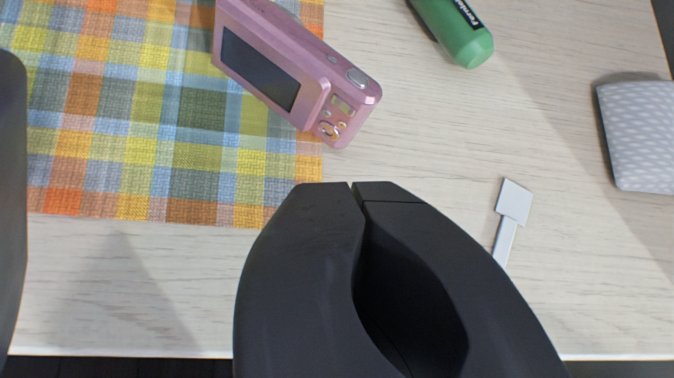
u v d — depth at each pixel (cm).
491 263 12.0
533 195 32.9
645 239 34.2
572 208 33.4
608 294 31.9
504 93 35.2
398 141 31.5
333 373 9.2
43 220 24.5
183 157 27.3
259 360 9.3
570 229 32.8
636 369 44.9
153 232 25.8
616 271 32.7
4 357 11.0
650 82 35.9
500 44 36.7
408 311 13.1
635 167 33.8
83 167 25.7
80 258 24.4
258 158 28.4
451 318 11.0
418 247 12.3
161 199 26.2
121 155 26.4
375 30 34.0
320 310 10.3
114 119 27.0
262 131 29.1
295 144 29.3
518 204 32.1
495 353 9.8
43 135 25.7
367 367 9.4
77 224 24.9
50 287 23.6
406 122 32.1
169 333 24.4
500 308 10.8
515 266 30.8
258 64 26.7
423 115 32.7
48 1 28.2
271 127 29.3
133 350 23.7
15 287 11.0
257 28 24.7
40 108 26.1
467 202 31.4
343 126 27.0
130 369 88.8
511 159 33.4
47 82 26.7
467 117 33.6
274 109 29.1
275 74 26.5
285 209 13.7
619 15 41.5
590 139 35.9
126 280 24.7
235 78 28.9
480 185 32.1
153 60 28.7
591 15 40.5
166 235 25.9
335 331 9.9
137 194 26.0
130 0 29.6
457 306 10.7
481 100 34.4
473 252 12.3
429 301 12.0
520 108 35.1
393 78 33.0
